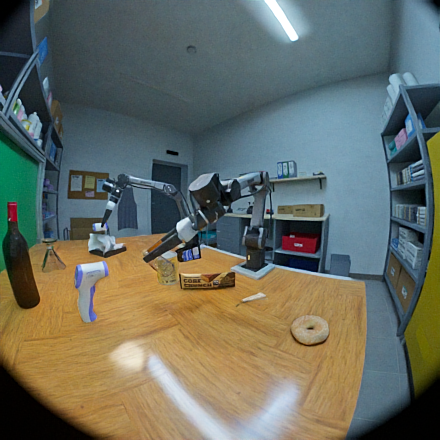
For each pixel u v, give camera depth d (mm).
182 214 906
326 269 1666
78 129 1836
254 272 547
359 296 294
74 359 93
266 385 116
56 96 1338
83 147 1939
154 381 113
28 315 116
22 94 386
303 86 1830
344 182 1607
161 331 239
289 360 160
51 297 217
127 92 1845
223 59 1449
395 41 533
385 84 1086
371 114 1305
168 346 199
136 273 511
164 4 649
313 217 1396
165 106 2413
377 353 363
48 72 802
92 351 129
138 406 60
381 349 375
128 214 2518
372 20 491
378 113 1238
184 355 182
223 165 3046
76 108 1746
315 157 1871
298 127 2029
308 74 1561
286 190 2158
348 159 1568
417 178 606
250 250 587
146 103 2235
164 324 264
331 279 433
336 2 483
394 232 1135
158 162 3294
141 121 2760
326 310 281
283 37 1052
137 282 443
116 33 819
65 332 139
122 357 143
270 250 1890
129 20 721
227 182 419
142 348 179
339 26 726
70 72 1061
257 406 79
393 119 861
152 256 309
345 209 1586
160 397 86
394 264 930
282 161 2211
